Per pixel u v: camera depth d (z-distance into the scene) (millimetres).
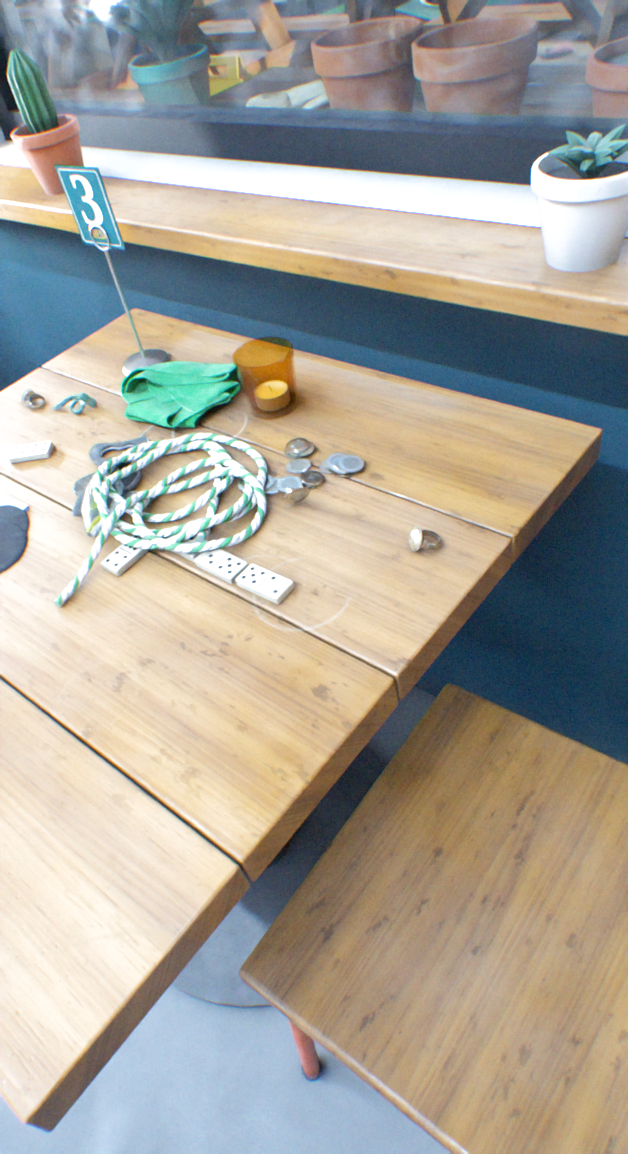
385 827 782
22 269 1362
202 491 754
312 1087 1025
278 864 1210
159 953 447
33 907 480
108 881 484
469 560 627
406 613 598
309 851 1220
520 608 1089
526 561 1015
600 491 858
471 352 845
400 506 688
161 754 544
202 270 1047
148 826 506
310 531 685
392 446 753
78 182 800
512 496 672
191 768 532
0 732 584
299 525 694
